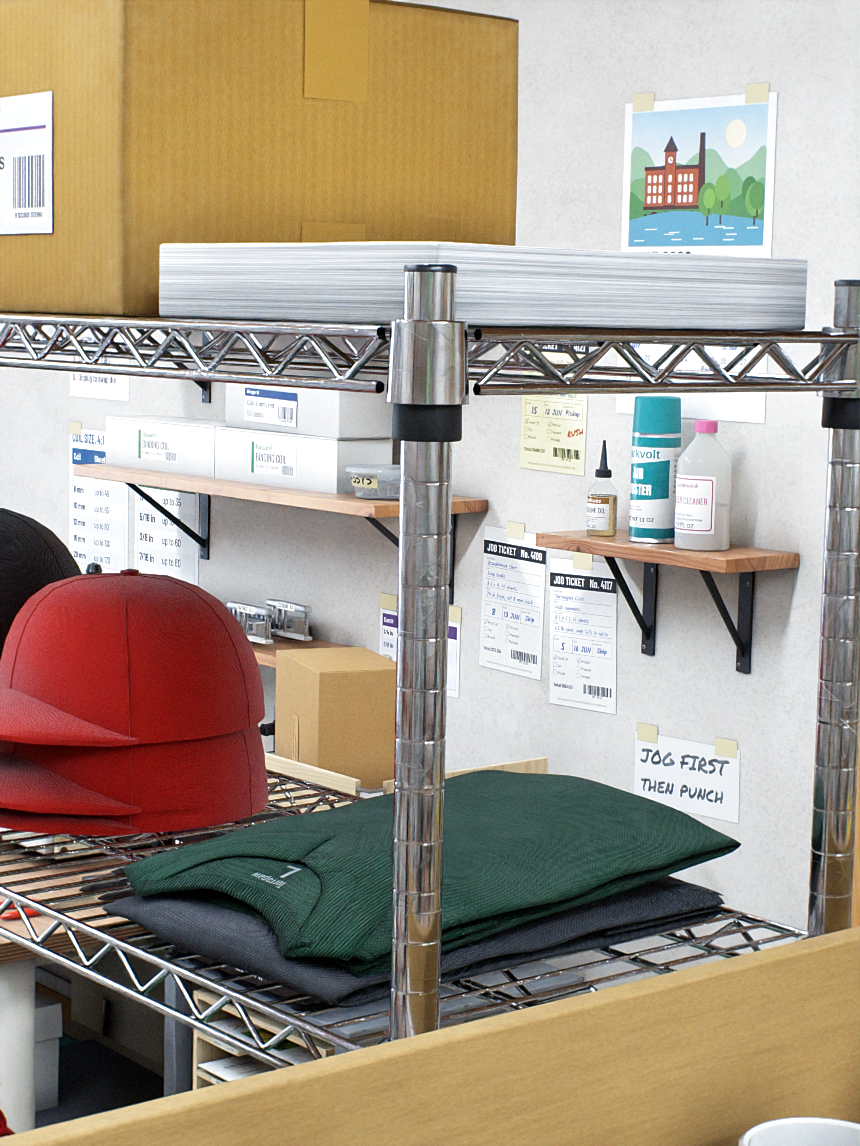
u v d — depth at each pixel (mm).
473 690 3411
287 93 1345
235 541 3891
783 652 2916
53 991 4454
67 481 4329
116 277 1297
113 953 4298
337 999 1168
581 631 3213
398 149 1400
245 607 3596
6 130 1392
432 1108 999
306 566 3731
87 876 3408
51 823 1532
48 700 1550
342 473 3397
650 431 2945
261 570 3834
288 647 3617
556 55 3186
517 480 3304
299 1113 950
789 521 2895
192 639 1574
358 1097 970
